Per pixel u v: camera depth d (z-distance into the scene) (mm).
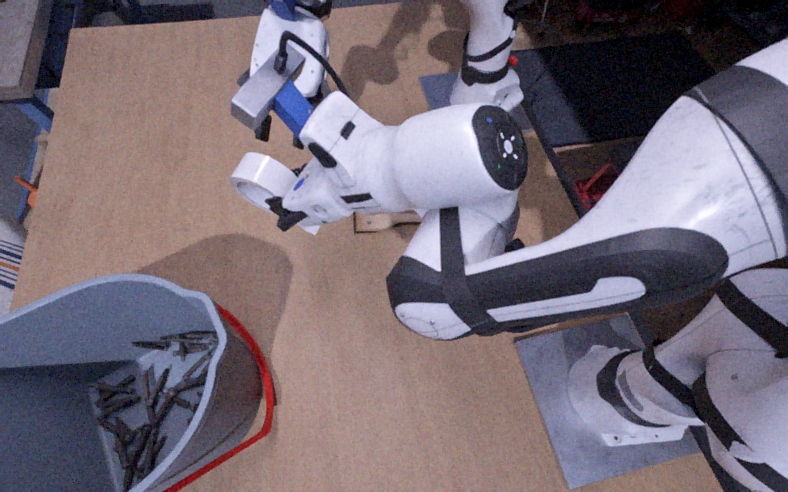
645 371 511
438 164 276
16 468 500
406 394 695
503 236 340
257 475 628
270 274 789
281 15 454
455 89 988
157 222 832
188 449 450
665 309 1611
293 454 644
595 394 625
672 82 2260
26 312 475
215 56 1080
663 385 485
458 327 304
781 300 385
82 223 822
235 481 623
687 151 184
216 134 952
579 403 667
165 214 842
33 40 998
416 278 297
